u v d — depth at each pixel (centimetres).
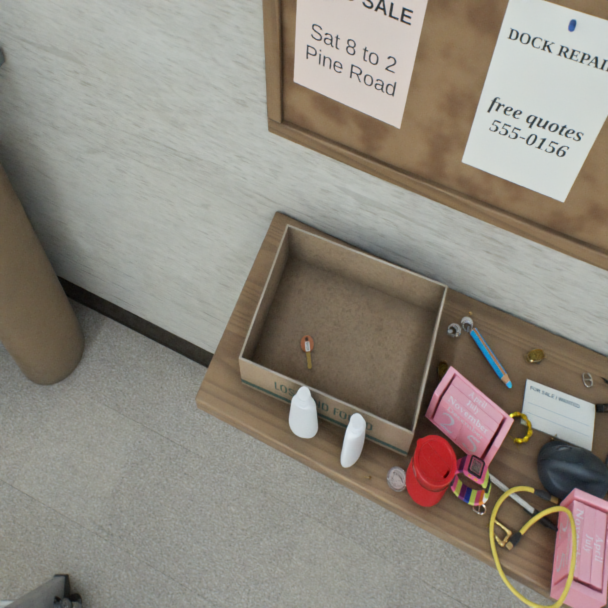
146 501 209.8
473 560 202.1
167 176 156.8
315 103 115.4
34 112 163.7
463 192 114.5
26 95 160.0
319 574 200.4
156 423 220.4
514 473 120.7
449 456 111.5
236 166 141.9
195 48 122.6
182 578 200.3
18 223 177.7
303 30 105.5
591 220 106.8
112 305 228.4
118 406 223.0
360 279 135.6
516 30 89.8
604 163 98.4
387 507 120.2
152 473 213.5
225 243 166.3
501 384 127.9
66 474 213.7
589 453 116.2
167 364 229.2
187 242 174.7
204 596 198.1
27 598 169.7
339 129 117.2
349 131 116.5
